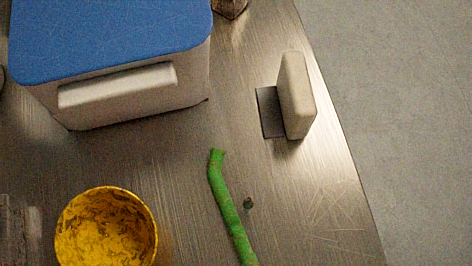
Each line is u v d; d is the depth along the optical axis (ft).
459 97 4.802
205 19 1.056
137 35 1.034
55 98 1.095
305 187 1.314
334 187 1.315
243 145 1.366
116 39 1.028
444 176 4.397
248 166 1.338
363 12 5.262
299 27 1.556
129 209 1.208
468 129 4.633
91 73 1.027
